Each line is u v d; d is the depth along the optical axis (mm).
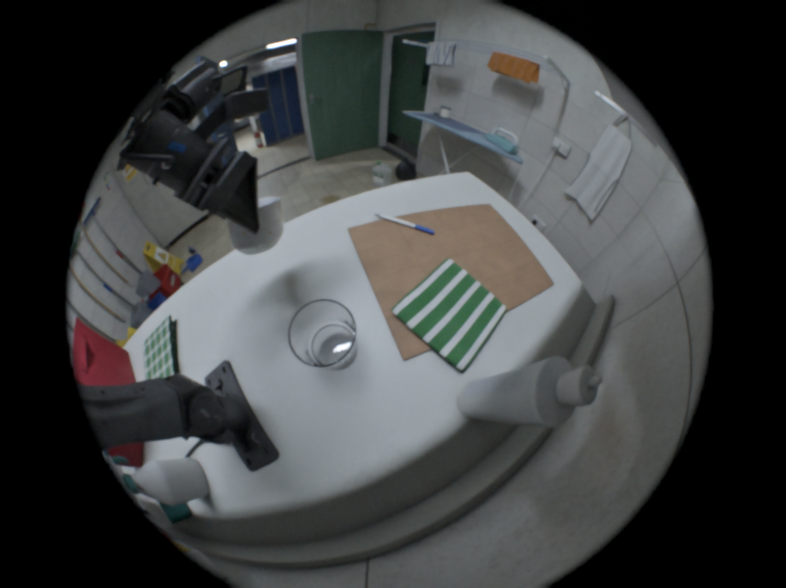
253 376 269
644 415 54
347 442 241
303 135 3033
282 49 1541
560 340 327
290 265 368
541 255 432
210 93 54
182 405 109
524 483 135
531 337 328
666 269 106
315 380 279
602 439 93
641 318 155
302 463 217
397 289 350
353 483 211
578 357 273
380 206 457
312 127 1798
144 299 846
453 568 57
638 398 79
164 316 290
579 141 553
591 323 326
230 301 325
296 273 360
